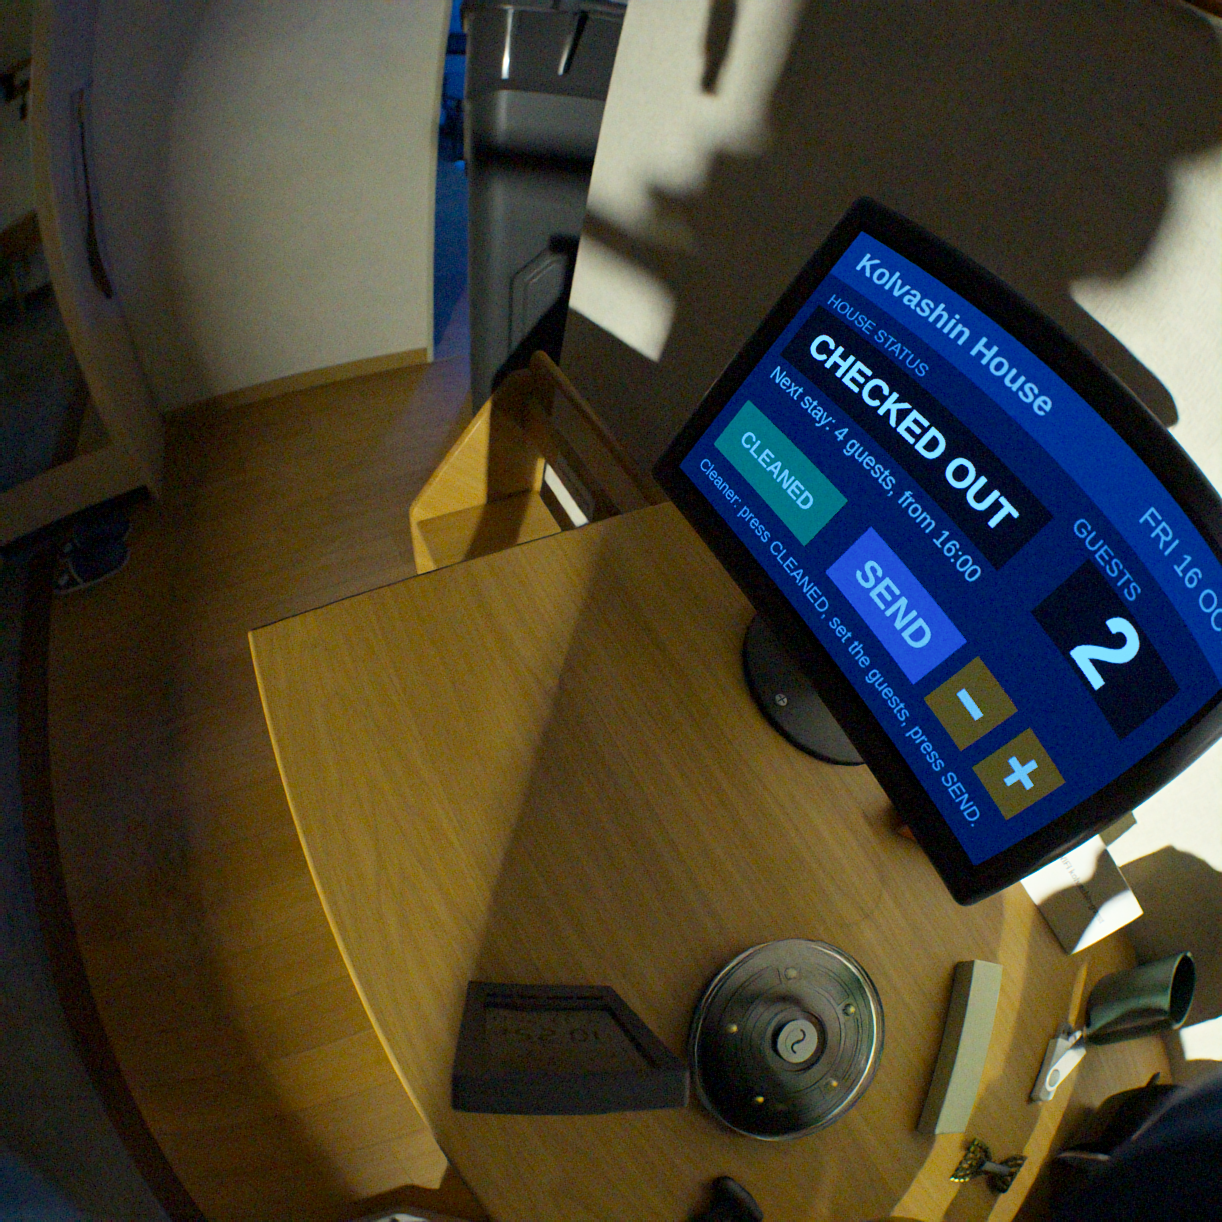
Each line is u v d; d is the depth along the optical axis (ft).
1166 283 0.500
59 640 3.219
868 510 0.690
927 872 0.868
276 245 3.956
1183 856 0.688
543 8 2.007
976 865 0.588
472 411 5.071
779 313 0.755
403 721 0.878
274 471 4.568
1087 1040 0.654
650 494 1.825
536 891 0.765
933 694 0.635
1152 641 0.432
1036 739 0.537
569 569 1.120
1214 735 0.366
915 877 0.860
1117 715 0.464
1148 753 0.432
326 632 0.941
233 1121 1.862
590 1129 0.572
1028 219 0.690
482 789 0.840
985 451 0.568
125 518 3.876
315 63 2.732
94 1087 1.587
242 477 4.465
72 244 2.185
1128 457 0.438
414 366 5.800
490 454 2.574
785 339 0.752
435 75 3.320
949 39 0.566
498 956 0.701
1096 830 0.477
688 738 0.954
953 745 0.618
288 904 2.726
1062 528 0.509
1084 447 0.478
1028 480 0.534
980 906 0.837
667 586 1.140
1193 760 0.388
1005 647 0.568
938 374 0.599
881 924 0.803
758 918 0.789
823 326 0.705
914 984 0.743
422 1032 0.618
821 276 0.696
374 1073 2.286
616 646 1.036
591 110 2.692
